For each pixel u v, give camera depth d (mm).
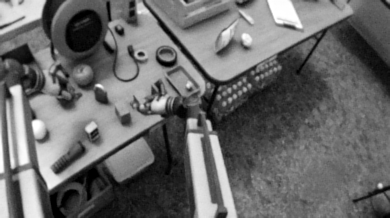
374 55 3070
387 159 2324
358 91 2616
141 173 1666
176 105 776
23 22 1052
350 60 2838
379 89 2770
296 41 1433
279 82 2314
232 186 1808
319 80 2513
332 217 1902
